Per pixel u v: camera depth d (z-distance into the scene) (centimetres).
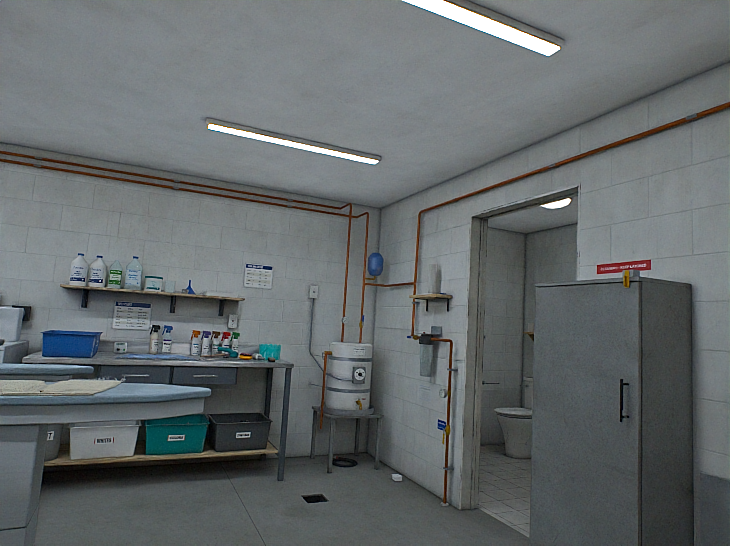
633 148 243.1
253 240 442.7
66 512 294.3
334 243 476.3
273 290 447.3
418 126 291.6
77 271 366.1
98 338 354.9
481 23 183.4
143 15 198.6
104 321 387.6
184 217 418.8
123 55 230.8
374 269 452.5
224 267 430.1
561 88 236.8
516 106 258.3
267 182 430.7
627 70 217.5
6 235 364.2
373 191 439.0
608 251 250.3
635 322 195.8
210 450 373.2
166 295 405.6
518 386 561.2
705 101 213.2
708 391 200.5
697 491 200.5
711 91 211.3
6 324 328.5
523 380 561.7
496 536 297.3
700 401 202.9
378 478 396.3
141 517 293.7
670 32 189.1
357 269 484.9
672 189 222.8
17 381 196.8
